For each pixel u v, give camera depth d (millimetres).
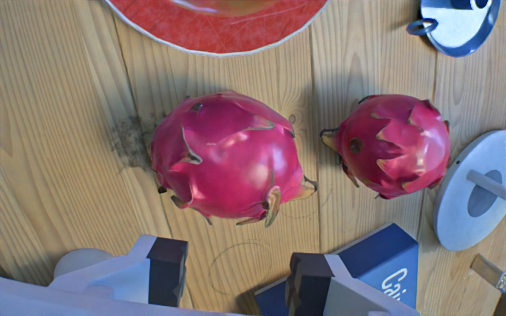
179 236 314
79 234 279
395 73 334
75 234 277
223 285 356
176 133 210
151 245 95
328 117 324
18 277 272
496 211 477
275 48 281
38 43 217
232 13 243
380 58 321
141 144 270
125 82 249
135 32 239
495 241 550
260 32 253
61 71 230
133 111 259
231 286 361
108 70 241
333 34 294
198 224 317
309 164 337
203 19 236
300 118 314
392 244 379
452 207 427
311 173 342
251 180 213
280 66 288
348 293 86
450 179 407
